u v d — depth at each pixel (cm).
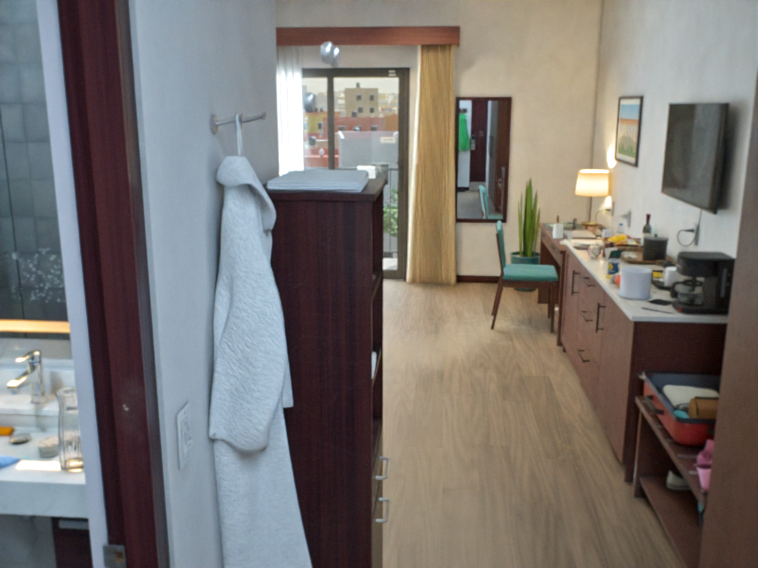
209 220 164.9
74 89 123.0
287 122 737.1
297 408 207.1
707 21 416.4
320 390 205.1
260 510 179.7
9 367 242.3
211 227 166.4
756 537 201.7
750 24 357.2
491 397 469.8
